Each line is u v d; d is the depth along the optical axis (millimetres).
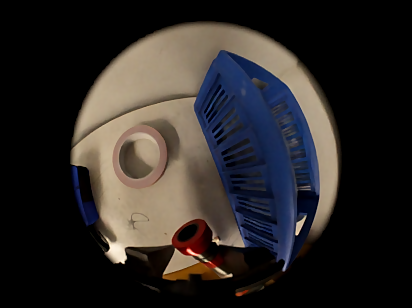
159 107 185
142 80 120
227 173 178
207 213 184
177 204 168
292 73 154
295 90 184
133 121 161
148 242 130
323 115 125
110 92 92
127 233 118
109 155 133
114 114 148
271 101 254
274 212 97
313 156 185
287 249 67
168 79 151
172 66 122
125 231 117
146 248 63
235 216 185
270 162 84
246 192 143
